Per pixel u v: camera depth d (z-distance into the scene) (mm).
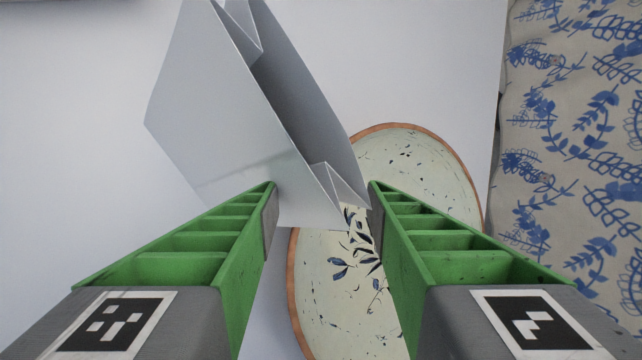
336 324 334
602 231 411
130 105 256
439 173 414
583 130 466
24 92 221
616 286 382
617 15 453
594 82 455
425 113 464
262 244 118
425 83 467
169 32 275
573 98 477
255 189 140
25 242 218
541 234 479
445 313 61
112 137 248
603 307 390
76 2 239
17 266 215
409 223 107
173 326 58
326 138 146
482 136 548
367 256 375
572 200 439
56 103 230
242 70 110
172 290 68
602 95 446
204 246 96
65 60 234
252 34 115
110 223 245
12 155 216
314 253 325
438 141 377
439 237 94
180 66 146
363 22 403
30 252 219
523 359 50
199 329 59
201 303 64
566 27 514
